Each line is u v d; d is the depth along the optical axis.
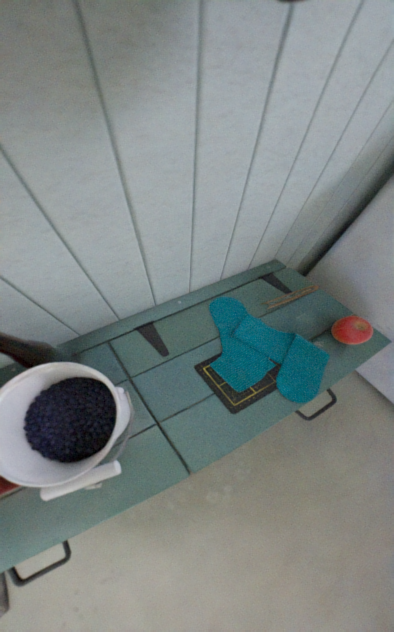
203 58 0.152
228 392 0.393
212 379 0.407
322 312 0.500
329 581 0.482
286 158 0.298
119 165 0.209
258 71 0.177
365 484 0.621
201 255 0.423
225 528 0.568
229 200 0.325
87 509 0.290
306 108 0.234
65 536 0.268
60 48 0.116
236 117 0.212
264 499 0.611
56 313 0.366
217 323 0.478
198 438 0.350
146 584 0.487
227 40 0.147
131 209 0.262
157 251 0.353
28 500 0.293
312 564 0.506
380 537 0.534
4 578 0.484
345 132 0.297
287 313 0.499
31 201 0.198
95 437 0.273
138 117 0.175
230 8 0.131
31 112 0.140
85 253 0.287
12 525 0.272
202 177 0.266
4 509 0.284
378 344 0.449
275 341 0.450
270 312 0.508
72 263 0.291
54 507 0.289
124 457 0.334
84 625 0.442
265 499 0.611
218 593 0.475
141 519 0.583
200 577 0.497
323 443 0.702
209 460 0.331
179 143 0.214
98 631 0.437
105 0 0.108
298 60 0.180
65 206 0.219
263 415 0.371
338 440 0.706
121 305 0.444
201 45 0.144
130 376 0.414
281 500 0.608
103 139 0.180
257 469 0.663
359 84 0.230
